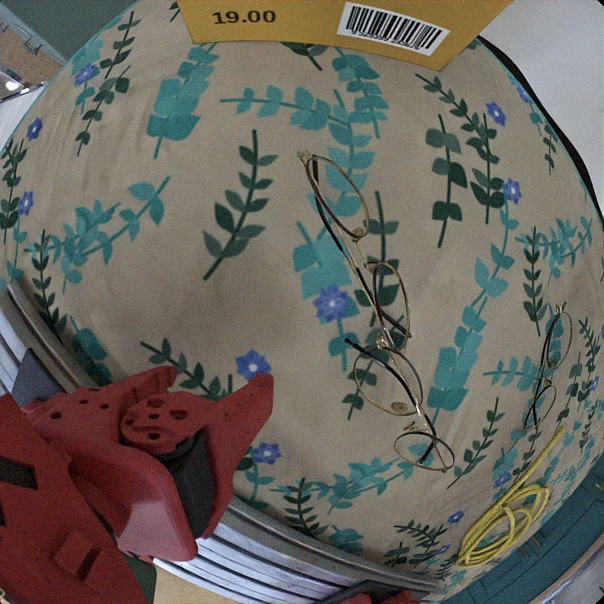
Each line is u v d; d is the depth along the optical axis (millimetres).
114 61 152
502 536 259
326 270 189
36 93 430
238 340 191
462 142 182
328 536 224
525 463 234
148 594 815
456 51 138
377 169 181
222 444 83
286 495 212
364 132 177
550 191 192
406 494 222
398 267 192
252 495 210
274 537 200
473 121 179
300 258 187
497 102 177
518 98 177
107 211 172
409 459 215
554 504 266
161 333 187
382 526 227
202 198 177
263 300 189
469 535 238
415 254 191
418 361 202
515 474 235
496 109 178
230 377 194
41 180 162
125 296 182
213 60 161
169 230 178
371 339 197
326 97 172
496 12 82
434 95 175
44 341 165
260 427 112
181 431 64
